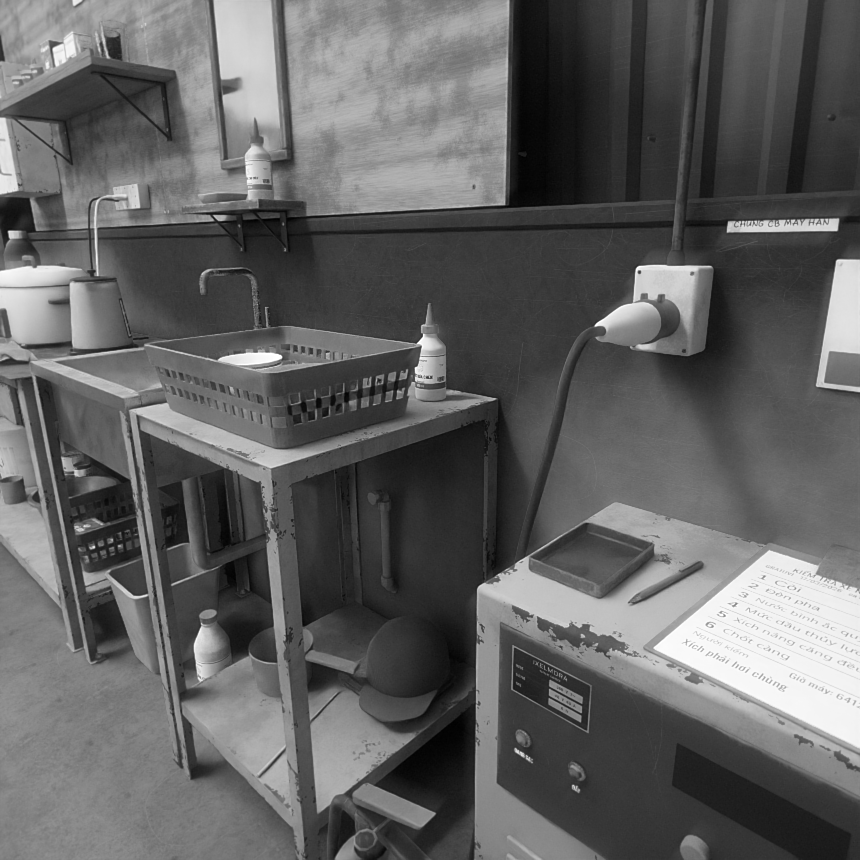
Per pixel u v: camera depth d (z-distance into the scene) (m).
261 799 1.317
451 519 1.359
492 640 0.745
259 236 1.628
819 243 0.792
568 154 1.142
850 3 0.823
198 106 1.691
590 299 1.024
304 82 1.383
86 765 1.409
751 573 0.753
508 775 0.771
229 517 2.016
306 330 1.278
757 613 0.674
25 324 1.941
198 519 1.607
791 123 0.894
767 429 0.881
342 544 1.627
